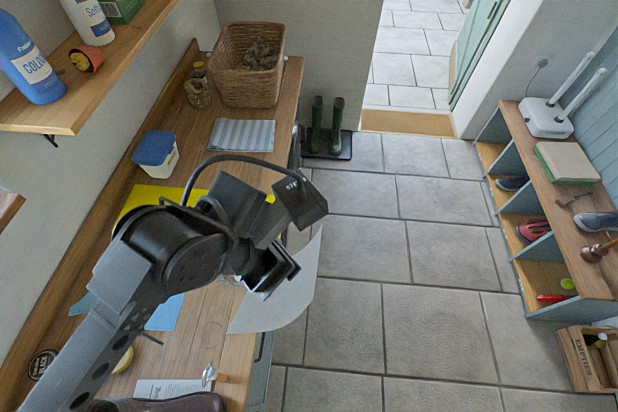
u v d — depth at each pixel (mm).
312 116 2309
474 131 2473
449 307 1752
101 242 976
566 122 1862
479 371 1564
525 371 1564
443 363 1585
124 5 843
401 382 1535
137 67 1146
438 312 1735
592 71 1810
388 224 2071
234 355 792
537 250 1741
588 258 1409
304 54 2052
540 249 1727
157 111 1277
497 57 2063
